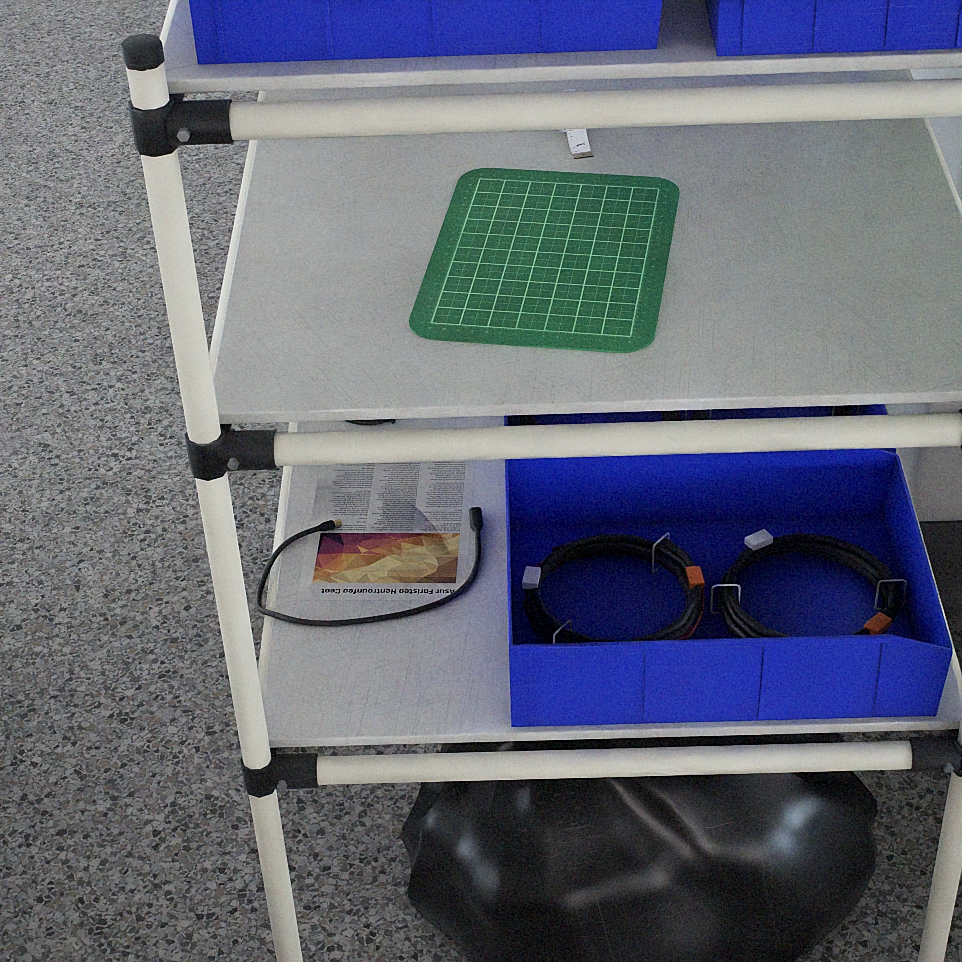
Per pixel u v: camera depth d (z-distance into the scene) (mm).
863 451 2009
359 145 1942
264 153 1936
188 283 1477
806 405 1589
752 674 1801
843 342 1641
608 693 1816
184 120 1384
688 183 1860
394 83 1400
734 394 1588
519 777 1833
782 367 1616
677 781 2045
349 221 1826
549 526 2072
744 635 1900
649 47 1407
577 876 2053
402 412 1592
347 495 2132
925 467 2477
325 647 1942
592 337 1656
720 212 1815
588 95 1383
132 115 1385
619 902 2060
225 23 1394
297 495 2135
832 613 1949
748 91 1380
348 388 1614
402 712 1867
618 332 1661
